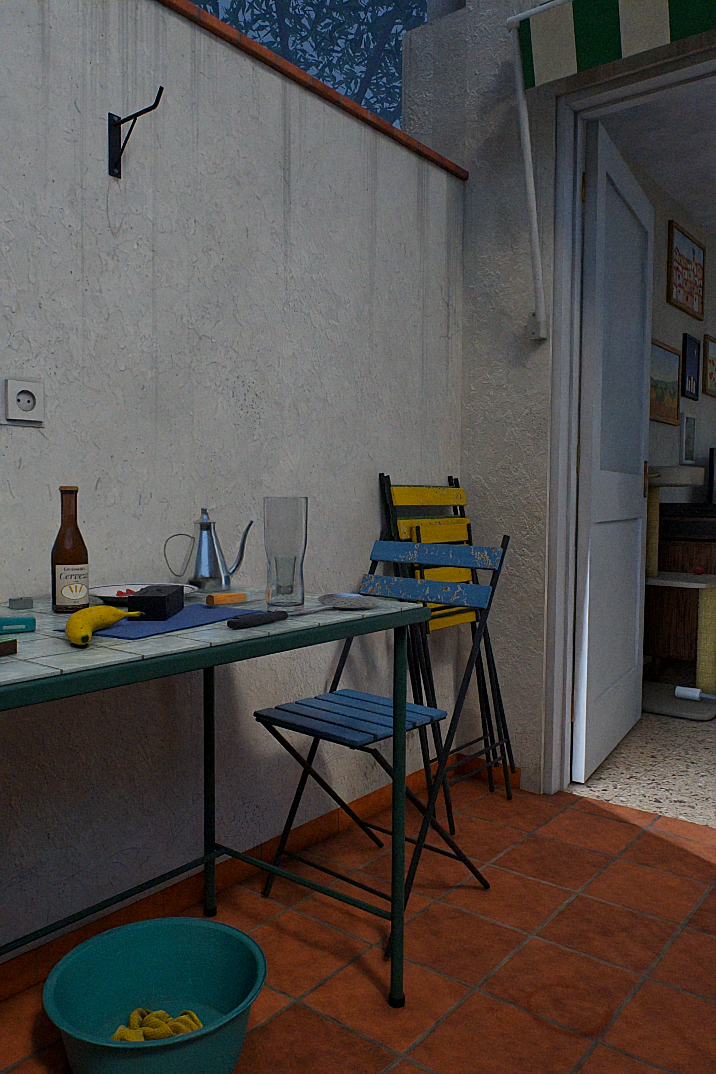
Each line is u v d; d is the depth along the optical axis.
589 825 2.308
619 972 1.593
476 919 1.791
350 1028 1.420
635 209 2.993
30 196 1.471
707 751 2.985
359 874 2.001
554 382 2.479
